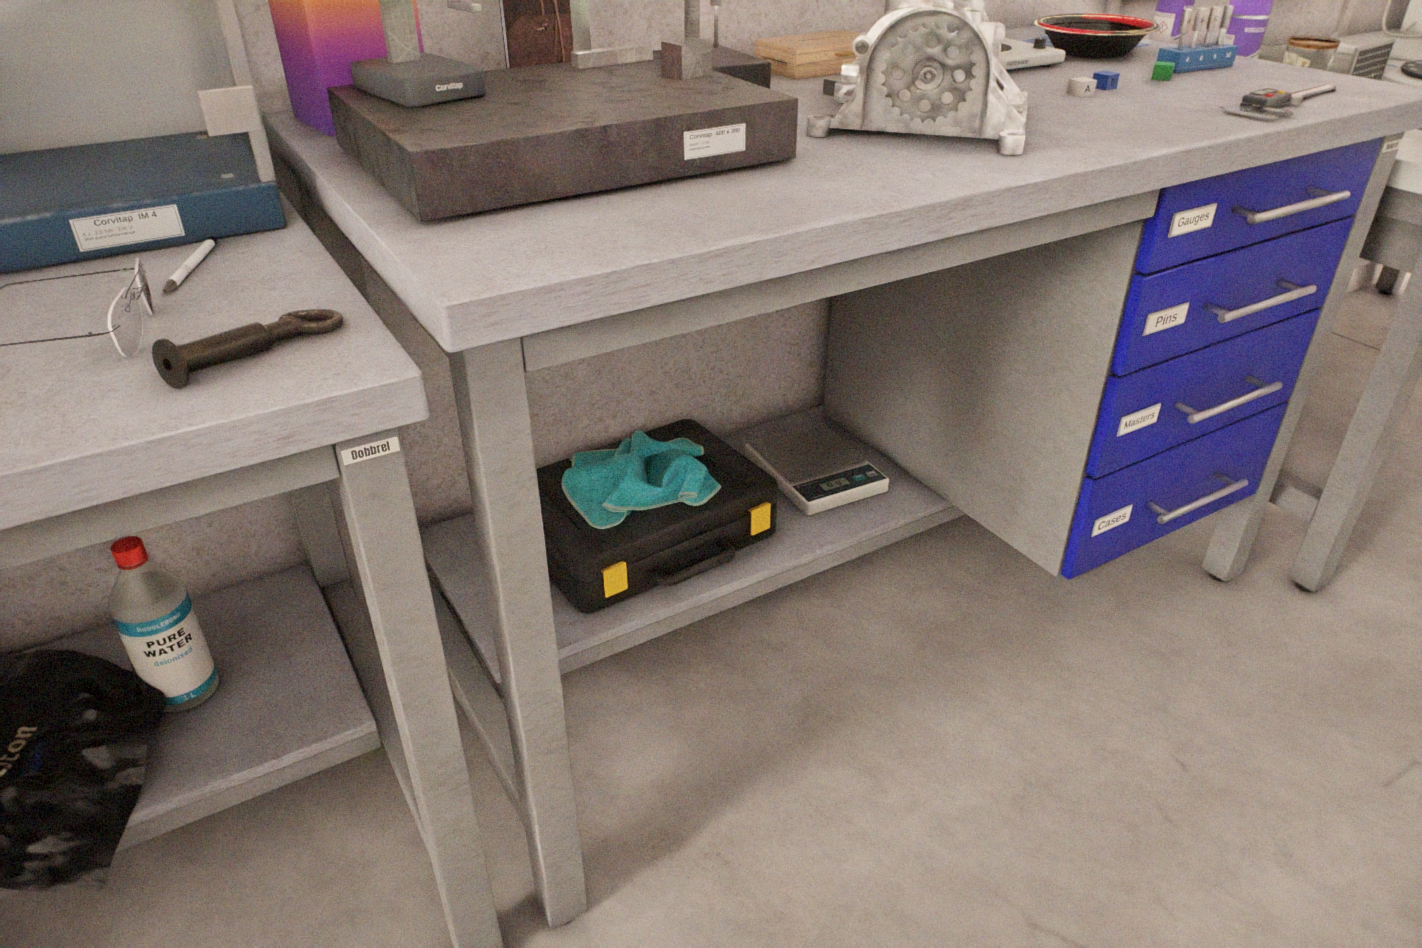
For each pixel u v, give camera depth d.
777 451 1.736
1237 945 1.209
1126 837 1.340
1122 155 1.069
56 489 0.646
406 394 0.744
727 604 1.502
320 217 1.252
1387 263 1.547
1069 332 1.337
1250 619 1.715
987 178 0.996
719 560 1.468
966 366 1.531
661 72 1.111
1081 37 1.512
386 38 0.998
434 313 0.745
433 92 0.966
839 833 1.345
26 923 1.232
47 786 1.137
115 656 1.350
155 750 1.211
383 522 0.819
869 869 1.298
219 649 1.362
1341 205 1.378
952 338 1.540
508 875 1.290
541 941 1.213
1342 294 1.501
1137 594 1.771
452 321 0.735
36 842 1.093
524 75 1.096
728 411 1.879
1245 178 1.228
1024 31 1.756
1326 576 1.752
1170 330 1.301
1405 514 1.982
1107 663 1.623
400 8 0.991
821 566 1.578
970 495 1.610
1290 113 1.208
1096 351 1.307
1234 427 1.521
